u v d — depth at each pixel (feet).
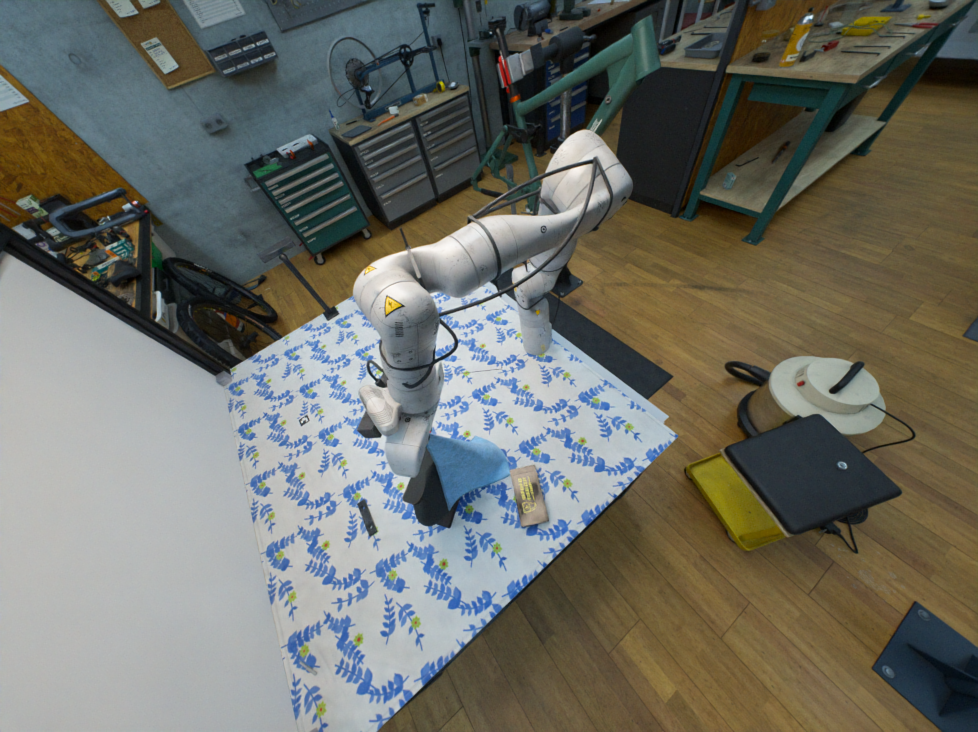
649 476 4.788
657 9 10.599
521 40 9.432
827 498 3.080
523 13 8.972
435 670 2.147
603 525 4.534
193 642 1.900
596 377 3.189
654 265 7.266
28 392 2.001
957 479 4.108
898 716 3.148
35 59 5.898
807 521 3.008
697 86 6.187
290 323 8.493
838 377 3.694
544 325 3.116
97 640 1.545
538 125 4.112
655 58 2.661
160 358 3.351
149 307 5.171
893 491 3.019
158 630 1.787
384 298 1.016
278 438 3.473
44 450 1.871
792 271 6.465
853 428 3.613
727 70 5.712
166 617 1.862
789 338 5.645
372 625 2.355
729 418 5.055
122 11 6.083
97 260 6.260
